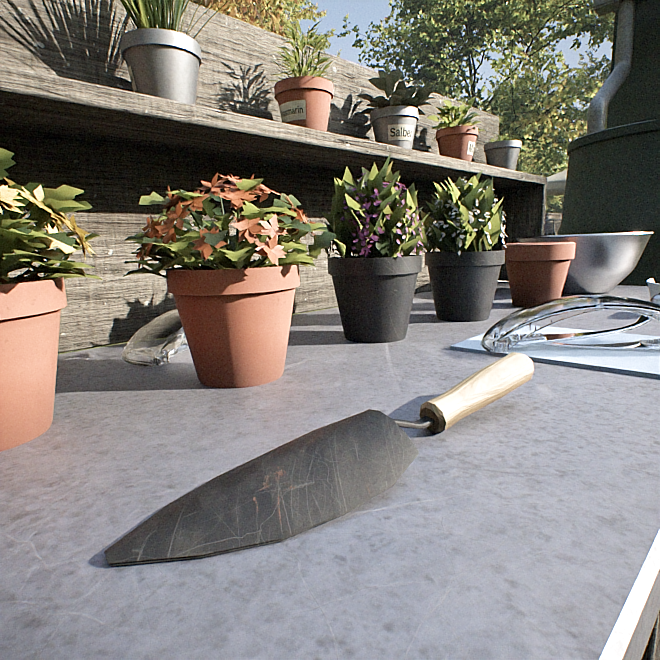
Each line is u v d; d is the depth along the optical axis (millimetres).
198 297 375
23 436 297
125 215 603
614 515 201
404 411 333
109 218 589
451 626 146
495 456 260
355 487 215
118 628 150
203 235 336
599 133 1419
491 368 323
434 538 190
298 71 671
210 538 187
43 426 312
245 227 348
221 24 668
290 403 358
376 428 247
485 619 148
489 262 658
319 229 403
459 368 441
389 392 377
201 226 433
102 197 581
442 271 681
